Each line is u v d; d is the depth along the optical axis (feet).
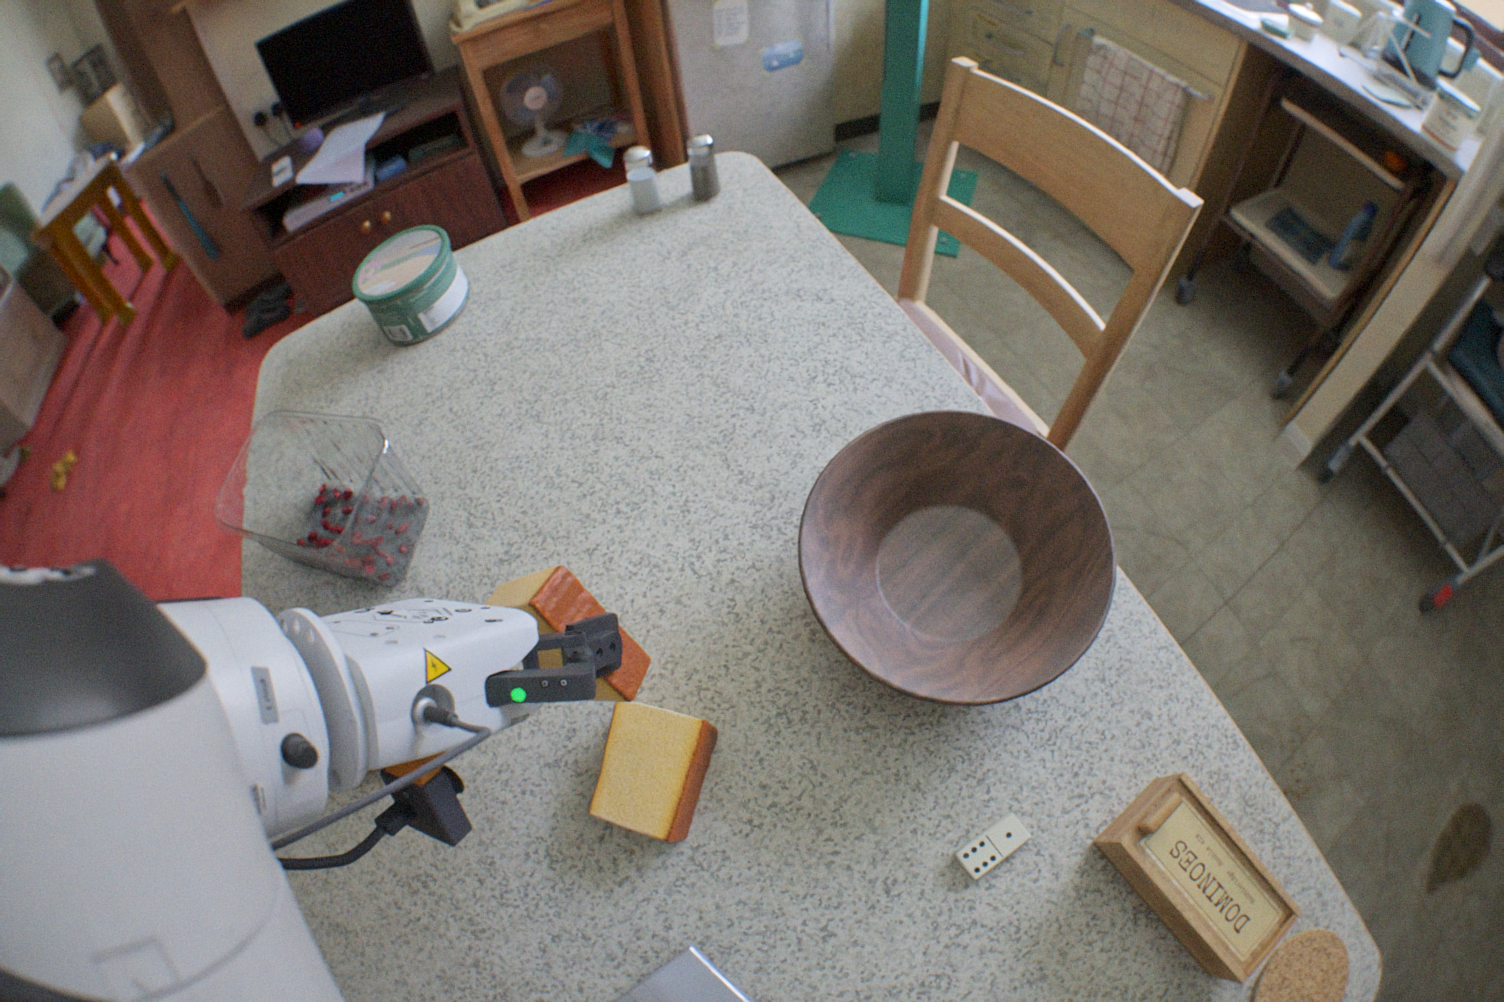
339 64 4.436
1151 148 4.566
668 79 5.514
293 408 1.888
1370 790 2.658
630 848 1.113
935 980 0.919
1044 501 1.462
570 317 2.086
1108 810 1.115
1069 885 1.021
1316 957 0.754
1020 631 1.314
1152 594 3.799
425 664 0.628
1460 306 3.411
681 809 1.097
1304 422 4.118
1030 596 1.387
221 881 0.170
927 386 1.855
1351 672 3.221
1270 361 5.038
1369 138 3.455
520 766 1.214
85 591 0.181
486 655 0.720
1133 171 2.016
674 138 6.136
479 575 1.511
